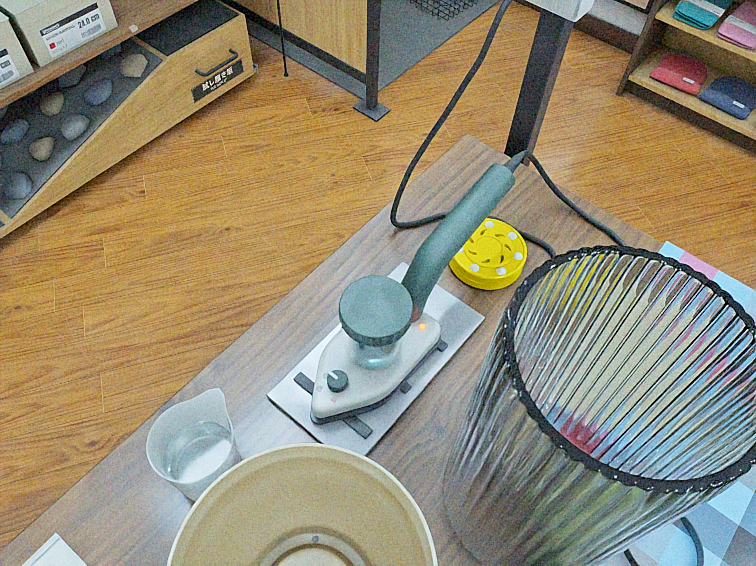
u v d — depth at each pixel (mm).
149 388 1402
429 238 518
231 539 434
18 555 464
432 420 534
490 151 724
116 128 1668
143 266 1591
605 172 1830
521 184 695
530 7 2302
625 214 1739
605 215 673
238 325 1501
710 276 629
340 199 1740
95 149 1652
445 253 512
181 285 1562
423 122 1930
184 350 1459
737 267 1644
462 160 714
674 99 1912
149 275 1576
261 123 1907
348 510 456
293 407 530
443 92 2015
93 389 1396
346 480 439
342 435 517
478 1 2308
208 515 402
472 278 601
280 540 466
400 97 1995
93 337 1471
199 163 1804
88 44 1463
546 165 1839
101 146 1662
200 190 1744
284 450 410
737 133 1891
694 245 1683
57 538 471
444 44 2162
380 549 447
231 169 1793
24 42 1376
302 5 1841
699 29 1743
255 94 1983
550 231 658
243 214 1699
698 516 494
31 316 1498
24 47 1397
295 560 453
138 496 491
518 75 2076
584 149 1883
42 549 466
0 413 1357
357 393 507
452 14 2255
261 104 1957
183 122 1900
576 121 1954
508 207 675
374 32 1712
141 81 1662
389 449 519
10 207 1589
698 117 1940
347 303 479
